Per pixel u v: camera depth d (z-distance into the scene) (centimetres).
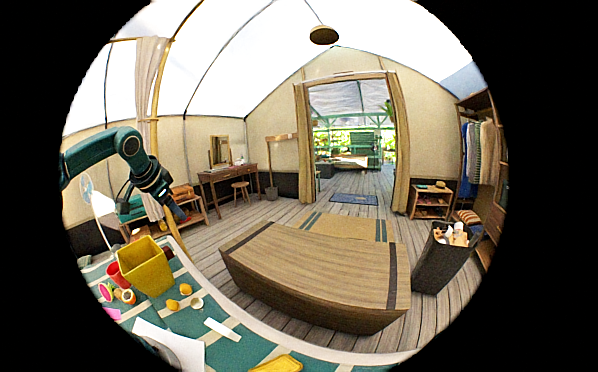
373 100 337.3
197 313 20.9
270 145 271.2
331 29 74.1
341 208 207.3
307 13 79.6
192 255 113.0
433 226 53.6
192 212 190.2
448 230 36.6
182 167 189.1
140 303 13.0
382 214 165.5
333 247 66.6
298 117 202.5
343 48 146.3
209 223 185.7
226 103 216.3
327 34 83.6
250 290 67.5
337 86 299.6
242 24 79.2
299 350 12.6
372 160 474.1
